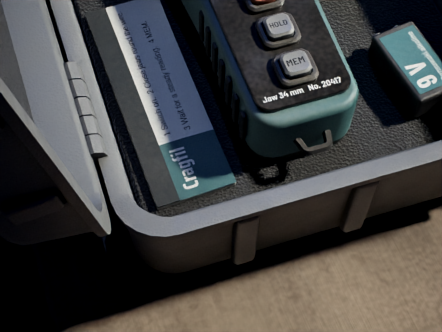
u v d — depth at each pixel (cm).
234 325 40.2
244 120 39.9
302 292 41.0
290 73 39.2
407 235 42.7
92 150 36.2
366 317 40.5
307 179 36.3
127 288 41.0
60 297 40.8
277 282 41.3
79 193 29.6
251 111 39.3
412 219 43.1
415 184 39.7
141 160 41.7
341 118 40.1
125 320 40.2
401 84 43.1
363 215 39.7
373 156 42.4
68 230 32.2
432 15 47.0
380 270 41.7
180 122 42.9
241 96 40.0
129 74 44.3
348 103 39.6
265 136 39.8
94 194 34.6
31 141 25.5
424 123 43.5
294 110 39.2
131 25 46.0
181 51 45.6
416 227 42.9
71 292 40.9
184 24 46.5
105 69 44.6
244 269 41.6
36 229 31.5
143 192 41.2
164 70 44.5
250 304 40.7
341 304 40.8
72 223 31.7
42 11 39.4
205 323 40.2
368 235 42.6
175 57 44.9
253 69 40.1
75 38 39.9
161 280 41.2
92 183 34.9
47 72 37.6
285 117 39.0
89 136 36.5
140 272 41.4
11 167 27.2
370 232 42.7
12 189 28.4
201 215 35.3
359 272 41.6
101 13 46.3
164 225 35.0
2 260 46.0
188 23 46.6
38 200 29.0
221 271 41.5
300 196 35.8
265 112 39.1
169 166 41.6
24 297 44.9
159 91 43.8
